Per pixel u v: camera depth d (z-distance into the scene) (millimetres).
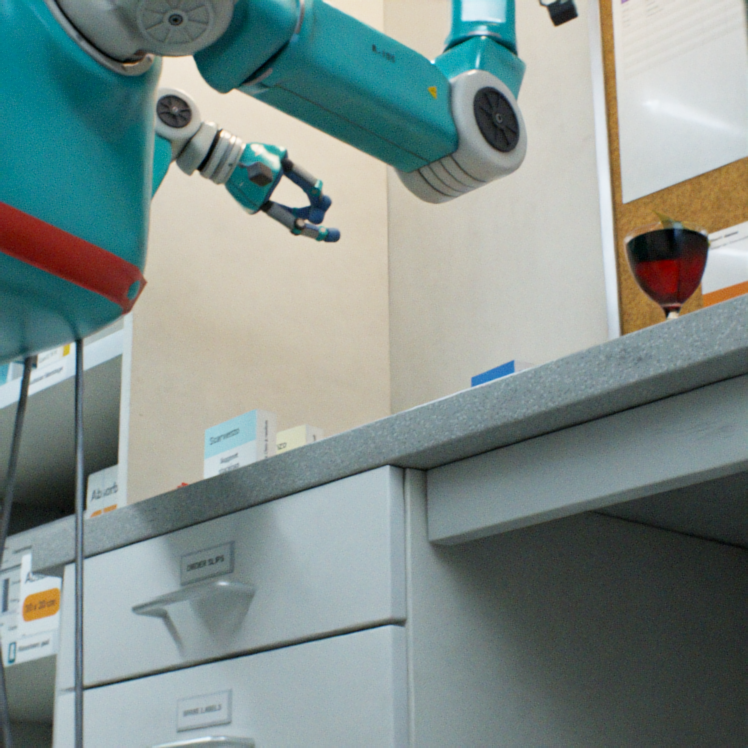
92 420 2278
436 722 1288
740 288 1844
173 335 2031
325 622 1344
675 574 1540
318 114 1322
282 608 1388
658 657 1492
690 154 1940
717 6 1958
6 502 1306
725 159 1900
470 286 2190
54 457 2443
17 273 1166
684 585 1545
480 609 1353
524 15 2225
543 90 2166
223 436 1818
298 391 2147
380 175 2359
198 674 1454
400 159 1391
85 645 1595
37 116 1178
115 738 1526
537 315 2087
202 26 1203
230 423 1812
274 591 1401
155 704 1491
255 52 1239
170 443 1986
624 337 1168
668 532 1549
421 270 2269
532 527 1422
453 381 2175
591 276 2032
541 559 1419
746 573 1617
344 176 2308
